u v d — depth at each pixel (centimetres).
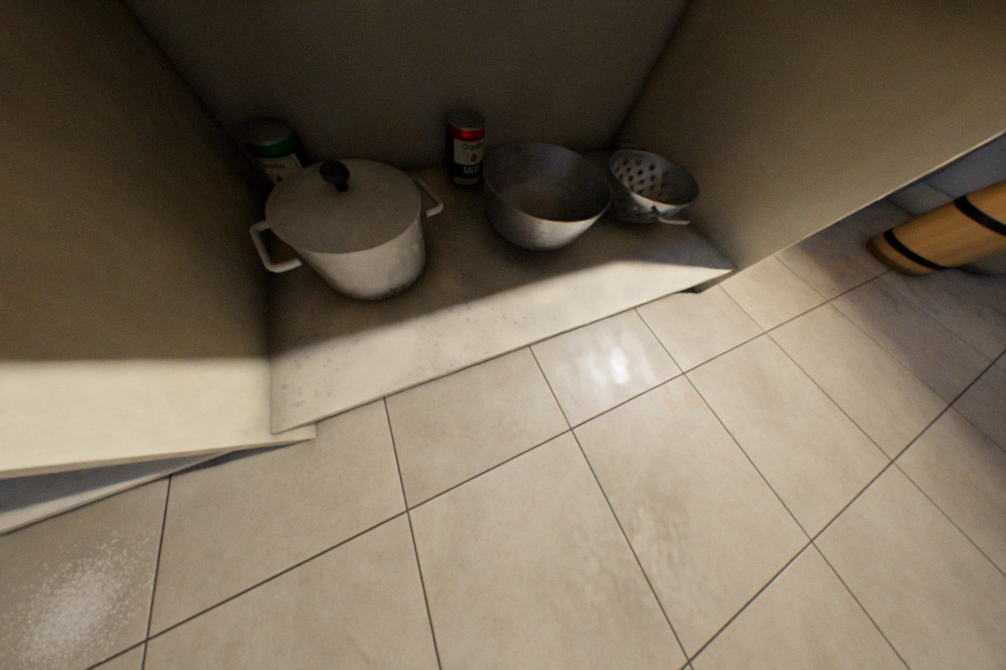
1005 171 78.5
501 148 41.4
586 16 42.7
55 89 17.9
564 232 35.9
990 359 61.2
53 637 25.4
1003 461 48.0
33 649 24.9
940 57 28.4
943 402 53.2
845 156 36.0
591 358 48.3
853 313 63.5
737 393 48.4
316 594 29.0
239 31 31.1
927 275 75.7
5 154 14.4
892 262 74.2
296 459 35.0
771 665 30.6
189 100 32.2
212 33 30.5
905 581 36.5
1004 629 35.1
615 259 48.4
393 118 45.4
